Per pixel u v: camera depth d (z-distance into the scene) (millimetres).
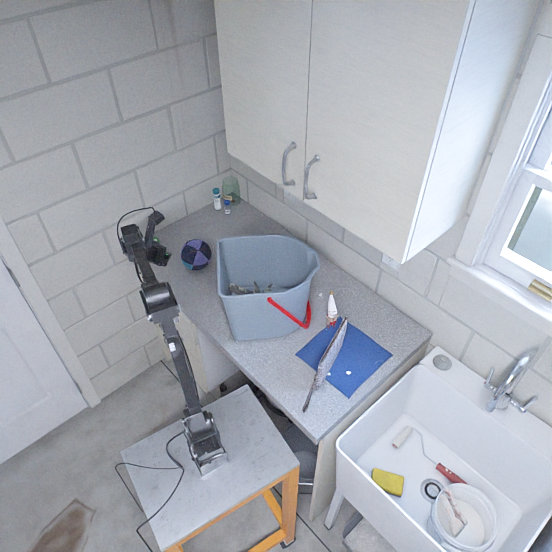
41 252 1851
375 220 1269
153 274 1398
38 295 1934
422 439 1843
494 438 1624
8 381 2095
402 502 1701
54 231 1840
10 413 2206
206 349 2215
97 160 1801
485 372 1693
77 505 2219
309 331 1782
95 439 2439
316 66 1154
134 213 2059
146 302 1353
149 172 1993
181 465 1440
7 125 1519
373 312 1846
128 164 1902
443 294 1656
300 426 1542
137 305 2383
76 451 2396
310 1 1070
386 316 1832
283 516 1832
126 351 2516
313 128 1271
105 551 2087
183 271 1996
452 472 1744
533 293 1415
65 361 2237
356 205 1296
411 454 1821
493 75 1034
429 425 1862
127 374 2629
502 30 951
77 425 2491
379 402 1631
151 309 1259
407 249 1252
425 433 1879
